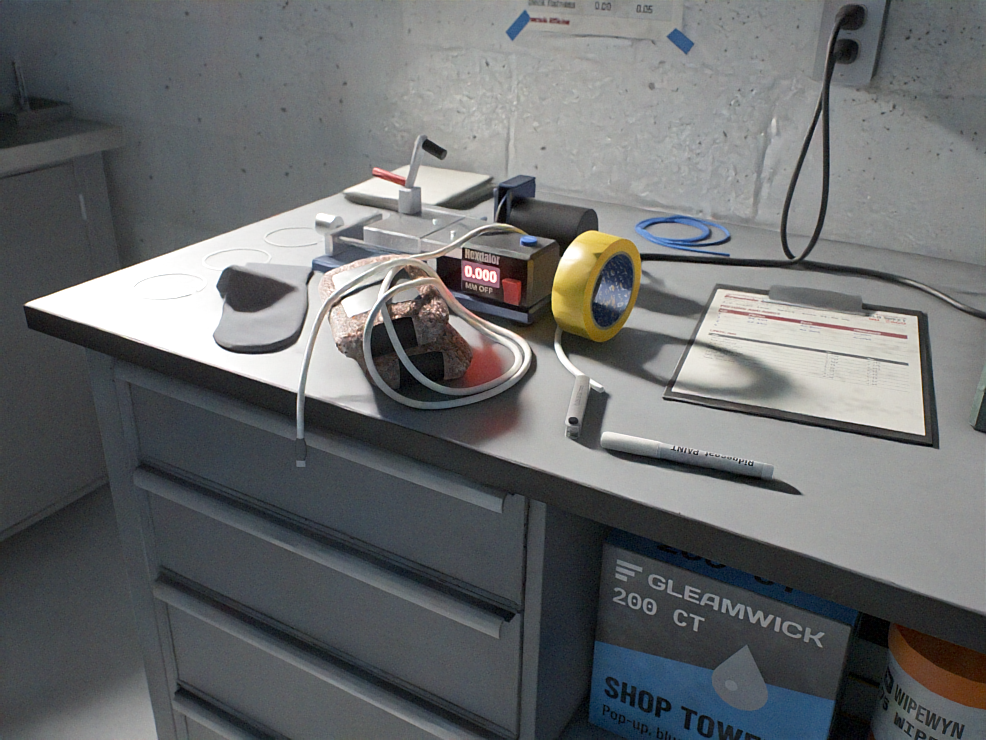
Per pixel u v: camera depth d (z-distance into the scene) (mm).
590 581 977
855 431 816
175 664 1258
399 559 945
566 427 800
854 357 946
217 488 1061
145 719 1682
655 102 1363
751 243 1281
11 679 1765
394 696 1014
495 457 774
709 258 1204
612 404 857
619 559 919
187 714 1250
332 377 898
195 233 1975
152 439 1094
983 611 611
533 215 1108
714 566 889
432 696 999
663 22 1311
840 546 671
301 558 1032
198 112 1840
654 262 1206
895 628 836
